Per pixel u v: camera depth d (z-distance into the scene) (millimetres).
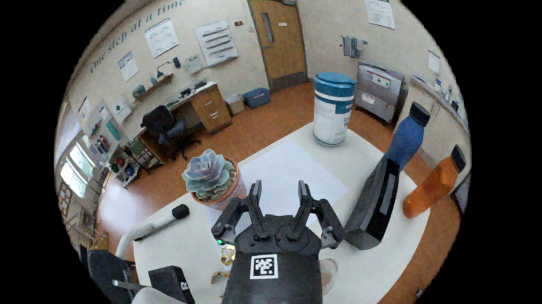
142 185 1580
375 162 275
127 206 1328
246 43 1625
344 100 231
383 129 1246
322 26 1353
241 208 151
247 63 1900
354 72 1576
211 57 1535
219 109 1688
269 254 67
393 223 161
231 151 1568
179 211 276
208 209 302
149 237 257
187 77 1565
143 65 987
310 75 2595
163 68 1239
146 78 1157
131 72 908
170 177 1524
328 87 225
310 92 2279
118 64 631
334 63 1819
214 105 1613
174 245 241
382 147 1082
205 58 1499
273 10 1258
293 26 1631
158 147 1683
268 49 1855
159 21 616
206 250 229
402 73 745
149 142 1445
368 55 1099
